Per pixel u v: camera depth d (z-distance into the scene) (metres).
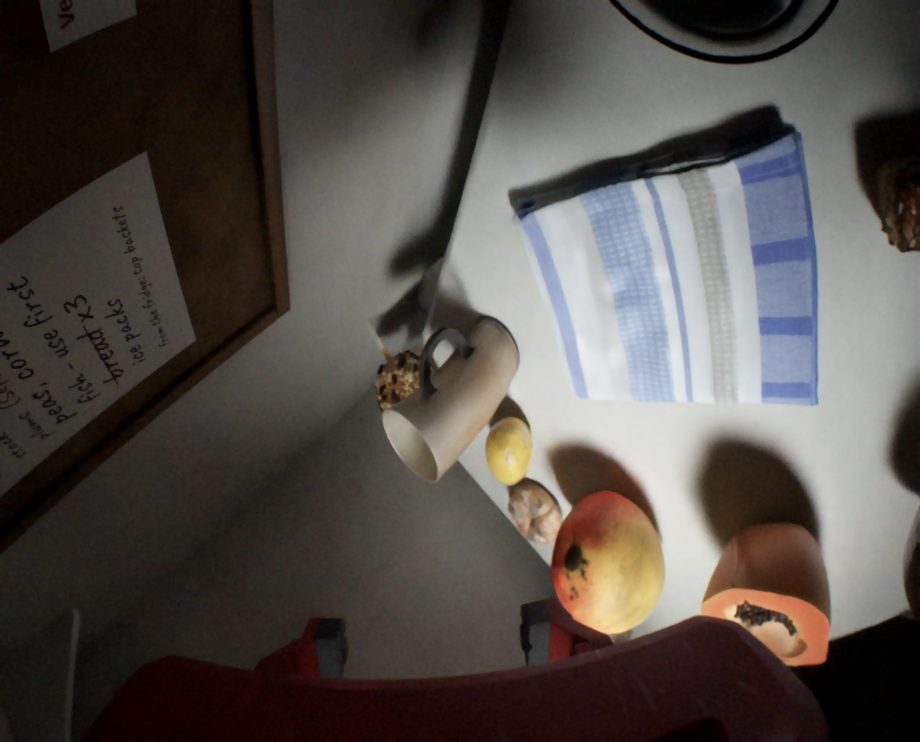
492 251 0.380
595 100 0.232
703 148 0.177
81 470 0.276
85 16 0.127
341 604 0.578
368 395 0.757
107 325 0.235
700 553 0.299
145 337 0.268
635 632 0.433
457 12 0.316
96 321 0.227
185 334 0.300
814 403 0.157
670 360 0.254
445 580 0.605
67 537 0.325
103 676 0.468
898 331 0.094
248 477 0.579
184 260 0.260
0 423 0.197
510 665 0.537
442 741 0.076
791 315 0.157
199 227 0.254
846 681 0.231
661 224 0.220
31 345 0.194
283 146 0.279
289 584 0.586
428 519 0.653
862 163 0.094
